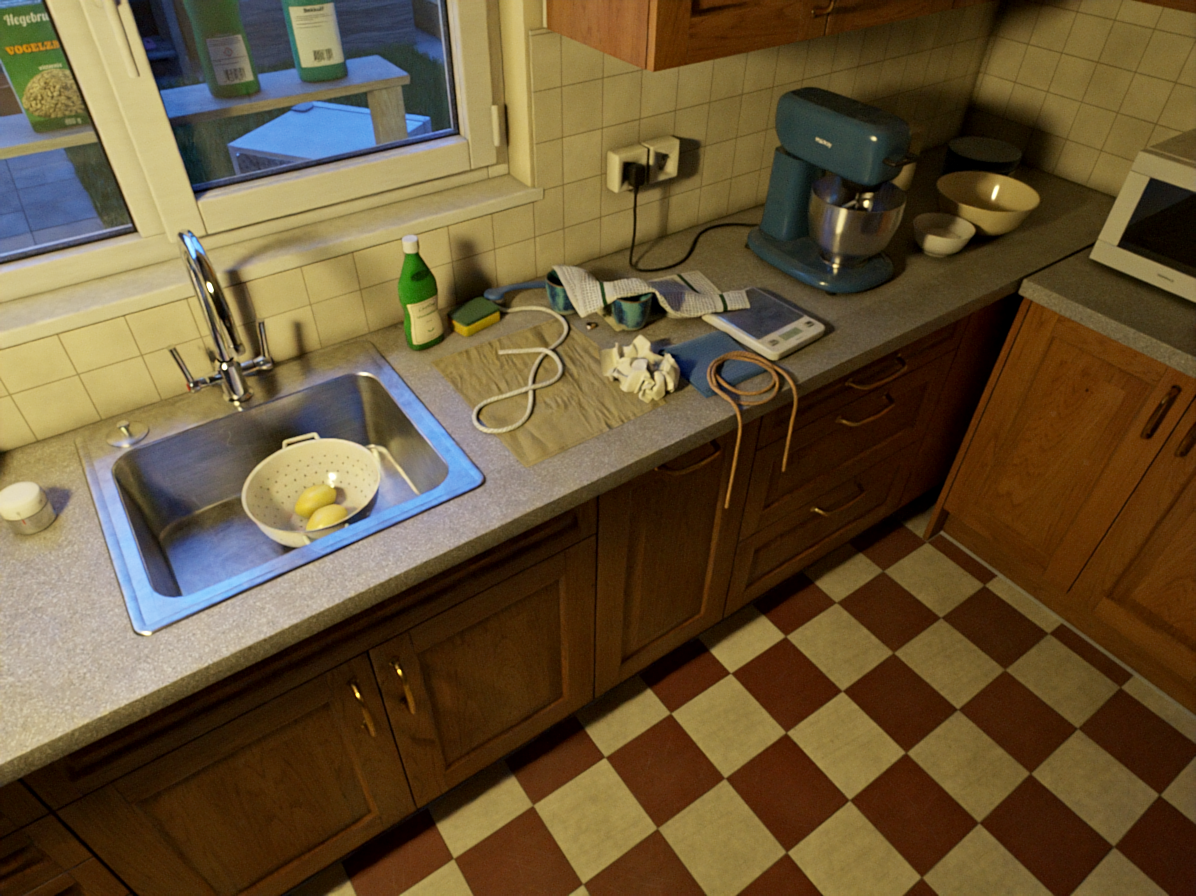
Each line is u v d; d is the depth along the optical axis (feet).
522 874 5.533
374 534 3.923
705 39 4.231
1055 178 7.353
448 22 4.798
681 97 5.700
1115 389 5.810
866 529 7.977
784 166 5.817
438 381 4.883
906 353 5.850
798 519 6.364
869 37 6.481
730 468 5.274
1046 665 6.858
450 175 5.319
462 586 4.299
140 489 4.475
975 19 7.146
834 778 6.079
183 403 4.678
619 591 5.324
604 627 5.481
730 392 4.833
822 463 6.056
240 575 3.713
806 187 5.861
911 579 7.557
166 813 3.949
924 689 6.667
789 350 5.089
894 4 4.917
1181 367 5.260
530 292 5.697
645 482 4.783
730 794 5.975
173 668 3.344
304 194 4.750
